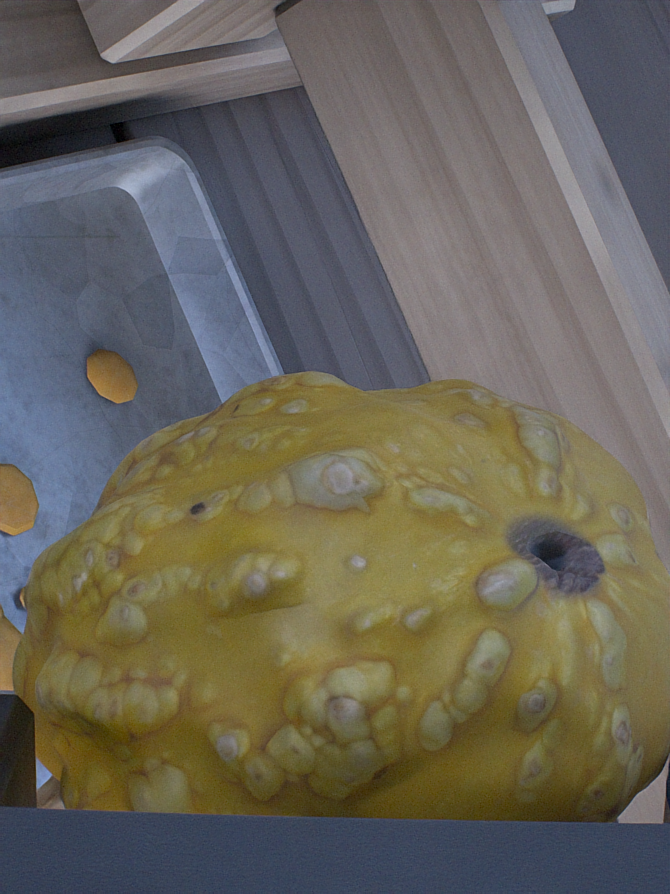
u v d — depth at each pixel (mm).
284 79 449
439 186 388
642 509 246
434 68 382
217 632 226
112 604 233
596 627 227
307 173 459
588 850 184
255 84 442
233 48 418
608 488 244
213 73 415
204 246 410
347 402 247
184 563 230
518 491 235
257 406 248
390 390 256
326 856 182
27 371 387
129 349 405
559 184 372
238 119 450
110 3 386
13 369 385
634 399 373
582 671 225
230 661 225
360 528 226
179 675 228
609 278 372
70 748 243
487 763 222
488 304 387
